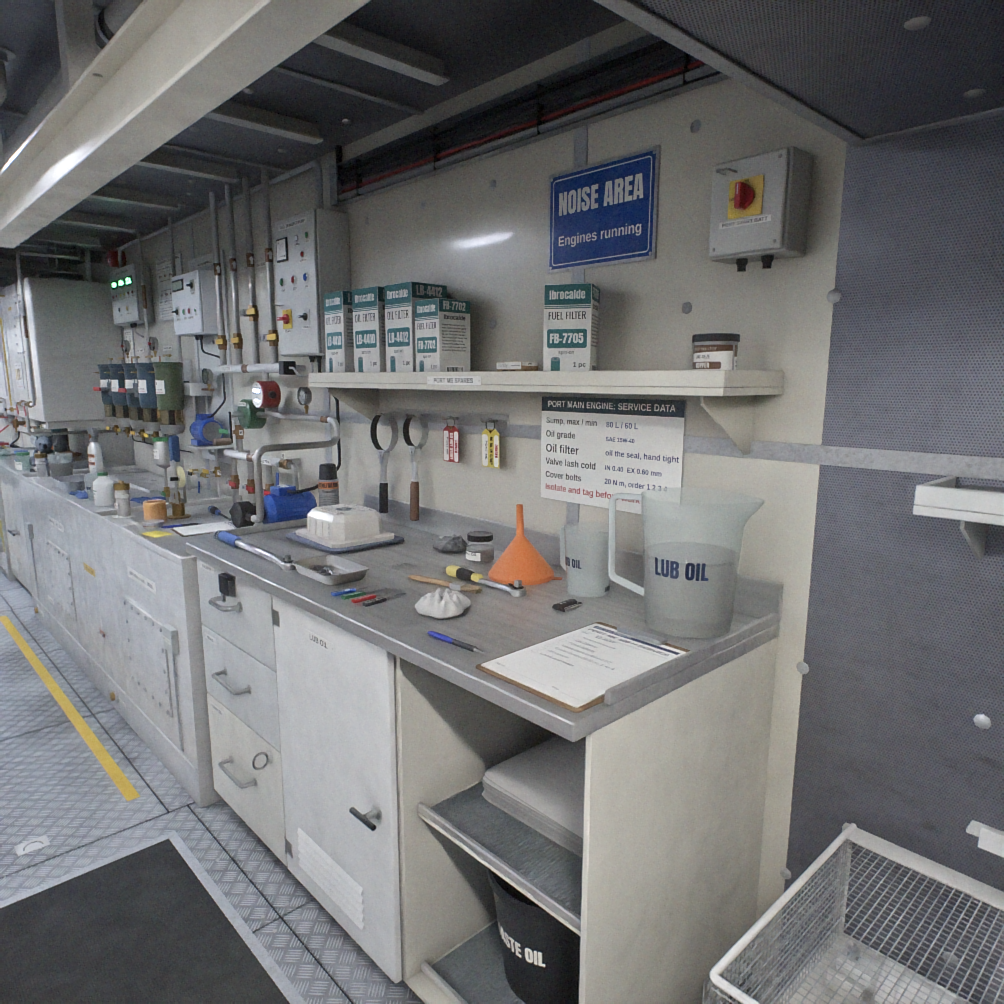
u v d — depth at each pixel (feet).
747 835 4.728
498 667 3.827
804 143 4.149
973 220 3.594
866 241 3.969
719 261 4.430
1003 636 3.715
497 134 5.877
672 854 4.065
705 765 4.194
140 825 7.139
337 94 6.216
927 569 3.941
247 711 6.359
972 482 3.734
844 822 4.461
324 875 5.544
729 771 4.420
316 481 8.941
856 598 4.243
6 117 6.794
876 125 3.659
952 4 2.477
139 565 7.988
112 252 13.158
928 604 3.959
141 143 2.988
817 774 4.554
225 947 5.610
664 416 5.056
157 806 7.456
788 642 4.591
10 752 8.518
